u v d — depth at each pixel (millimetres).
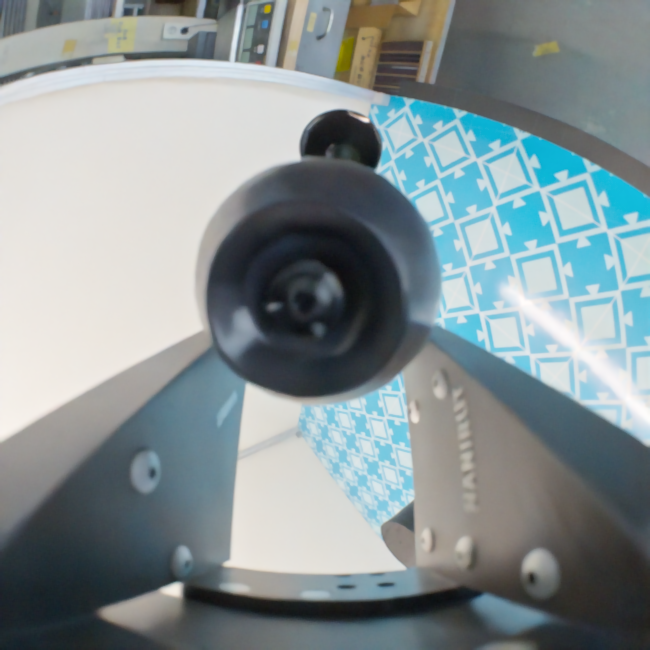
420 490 67
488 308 362
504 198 299
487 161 299
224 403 70
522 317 324
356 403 679
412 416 76
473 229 348
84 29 486
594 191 207
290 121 362
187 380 50
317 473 907
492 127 275
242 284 51
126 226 324
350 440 746
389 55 942
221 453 65
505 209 303
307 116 369
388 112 387
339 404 742
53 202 241
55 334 333
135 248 351
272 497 818
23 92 133
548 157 236
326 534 754
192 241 400
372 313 50
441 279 52
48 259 274
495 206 313
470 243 358
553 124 216
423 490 65
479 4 661
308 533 749
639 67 340
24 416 352
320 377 52
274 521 760
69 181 241
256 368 51
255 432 873
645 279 184
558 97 652
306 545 719
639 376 204
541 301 297
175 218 362
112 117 229
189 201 359
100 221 297
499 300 346
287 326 51
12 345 288
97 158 248
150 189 315
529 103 755
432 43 779
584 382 266
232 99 298
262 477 862
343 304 51
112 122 233
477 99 275
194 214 376
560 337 285
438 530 52
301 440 992
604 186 195
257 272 51
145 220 337
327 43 622
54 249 273
